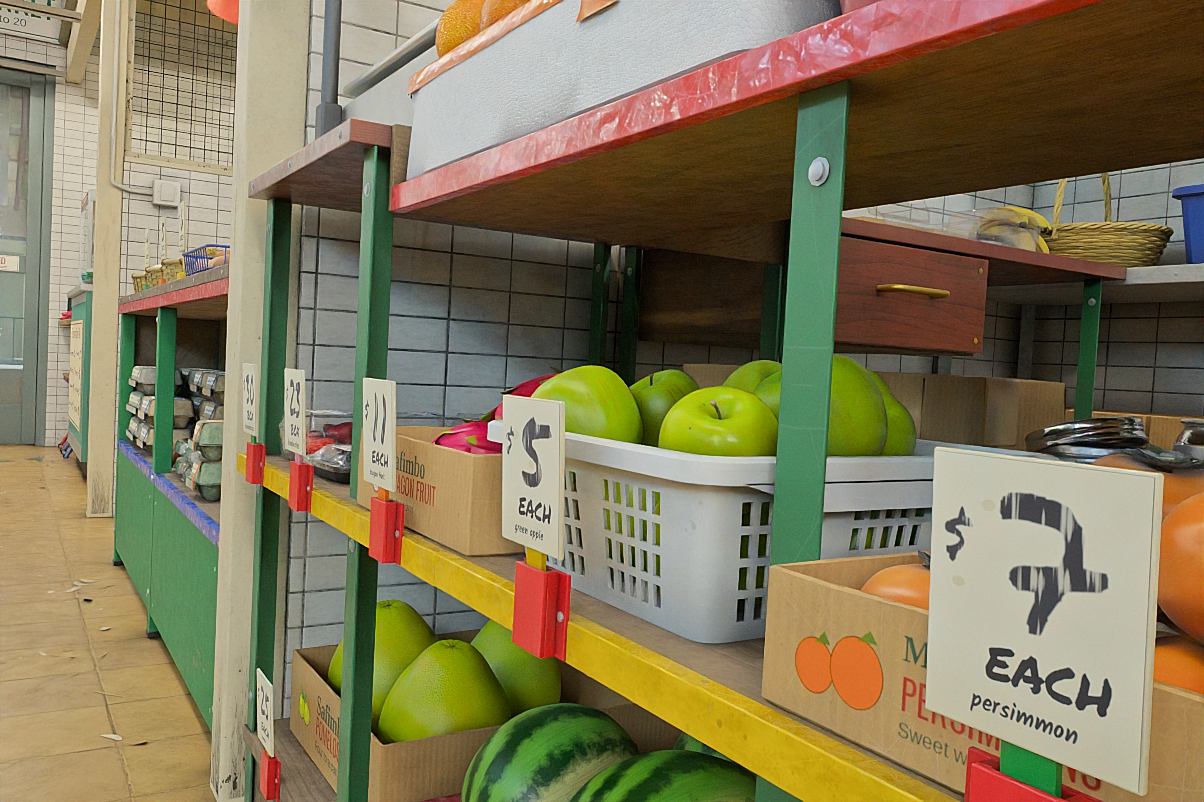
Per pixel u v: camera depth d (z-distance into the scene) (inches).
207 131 234.92
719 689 16.86
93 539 121.24
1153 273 63.57
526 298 59.61
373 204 35.74
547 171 26.91
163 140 229.91
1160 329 75.81
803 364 17.94
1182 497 16.49
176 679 72.32
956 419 30.99
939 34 14.75
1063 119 19.01
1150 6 13.27
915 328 54.19
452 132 31.22
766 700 16.48
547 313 60.46
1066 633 10.50
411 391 56.06
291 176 42.94
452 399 57.45
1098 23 13.98
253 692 50.28
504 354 59.07
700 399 20.30
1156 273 63.40
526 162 26.42
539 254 59.89
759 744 15.52
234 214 52.65
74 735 61.13
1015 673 11.05
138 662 75.69
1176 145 20.52
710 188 28.12
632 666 18.67
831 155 17.45
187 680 65.29
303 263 52.33
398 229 55.01
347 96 52.99
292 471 38.95
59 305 220.75
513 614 22.01
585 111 24.15
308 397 52.94
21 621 84.86
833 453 20.82
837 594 15.12
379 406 29.66
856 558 17.43
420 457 30.18
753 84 18.42
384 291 37.35
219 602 53.72
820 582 15.48
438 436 34.53
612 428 24.38
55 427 221.91
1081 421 28.57
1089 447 28.23
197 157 234.11
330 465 40.66
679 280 59.37
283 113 51.64
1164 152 21.16
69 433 194.48
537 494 20.94
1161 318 75.77
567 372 25.07
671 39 20.97
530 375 60.11
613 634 19.97
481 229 57.72
